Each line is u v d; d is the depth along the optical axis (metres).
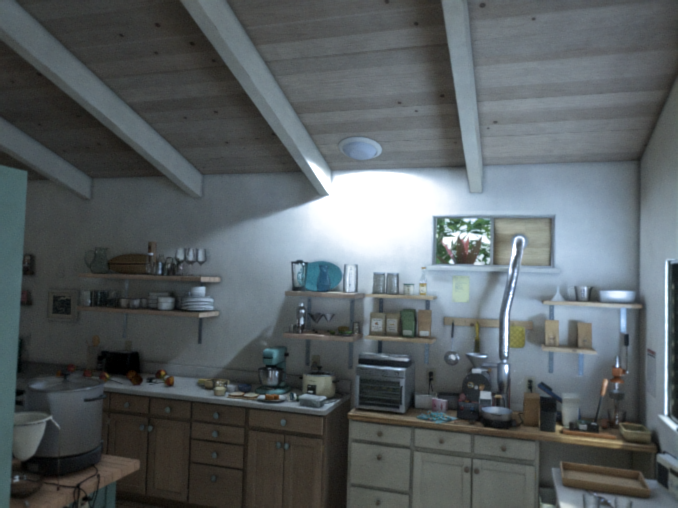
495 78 3.237
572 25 2.780
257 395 4.148
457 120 3.692
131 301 4.818
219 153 4.545
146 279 4.715
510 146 3.918
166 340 5.000
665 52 2.880
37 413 2.378
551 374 4.002
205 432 4.139
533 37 2.889
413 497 3.691
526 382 4.045
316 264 4.566
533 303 4.064
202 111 3.961
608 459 3.861
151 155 4.274
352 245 4.510
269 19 2.992
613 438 3.372
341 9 2.860
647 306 3.619
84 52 3.465
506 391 3.924
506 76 3.208
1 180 0.989
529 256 4.136
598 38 2.842
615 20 2.716
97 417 2.633
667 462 2.499
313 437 3.899
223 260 4.864
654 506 2.328
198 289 4.676
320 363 4.542
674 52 2.872
